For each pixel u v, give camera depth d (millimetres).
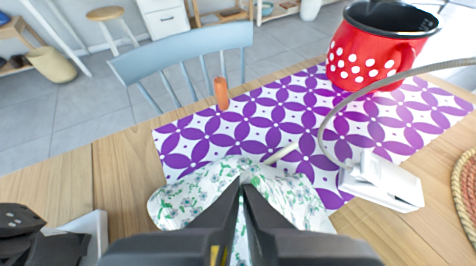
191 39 453
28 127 1358
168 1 1606
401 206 211
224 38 483
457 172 245
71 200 245
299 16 2472
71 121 1381
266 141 293
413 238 205
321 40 2033
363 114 322
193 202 223
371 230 211
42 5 1625
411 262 191
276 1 2714
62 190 255
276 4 2636
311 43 1998
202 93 1532
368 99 345
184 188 233
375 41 267
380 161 212
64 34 1831
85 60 1940
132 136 311
